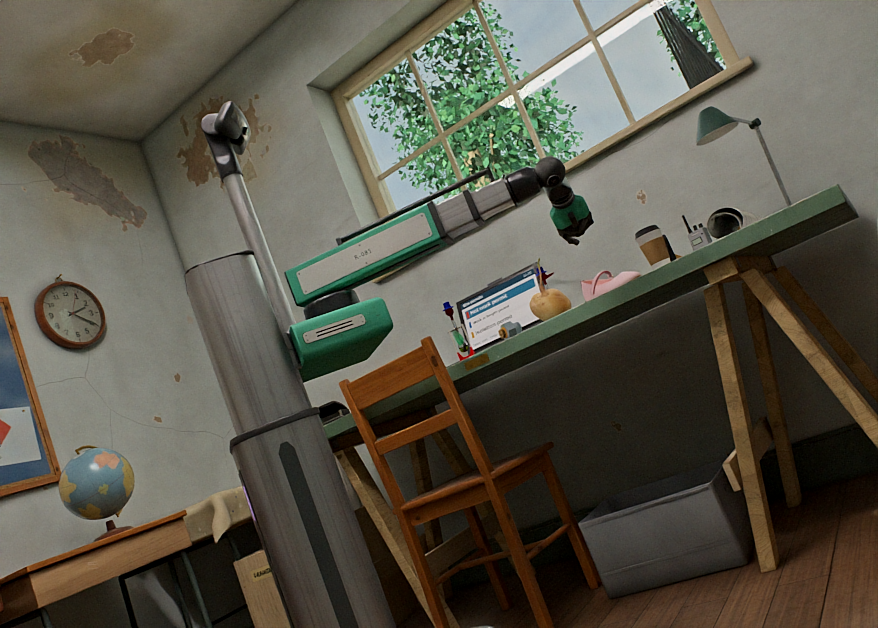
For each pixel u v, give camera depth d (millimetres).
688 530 2013
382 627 1590
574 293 2814
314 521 1603
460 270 3057
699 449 2616
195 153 3798
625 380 2735
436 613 2228
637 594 2080
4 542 2690
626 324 2721
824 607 1502
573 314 1980
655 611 1883
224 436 3665
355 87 3488
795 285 2273
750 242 1747
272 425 1631
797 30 2381
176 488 3337
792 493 2314
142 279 3652
